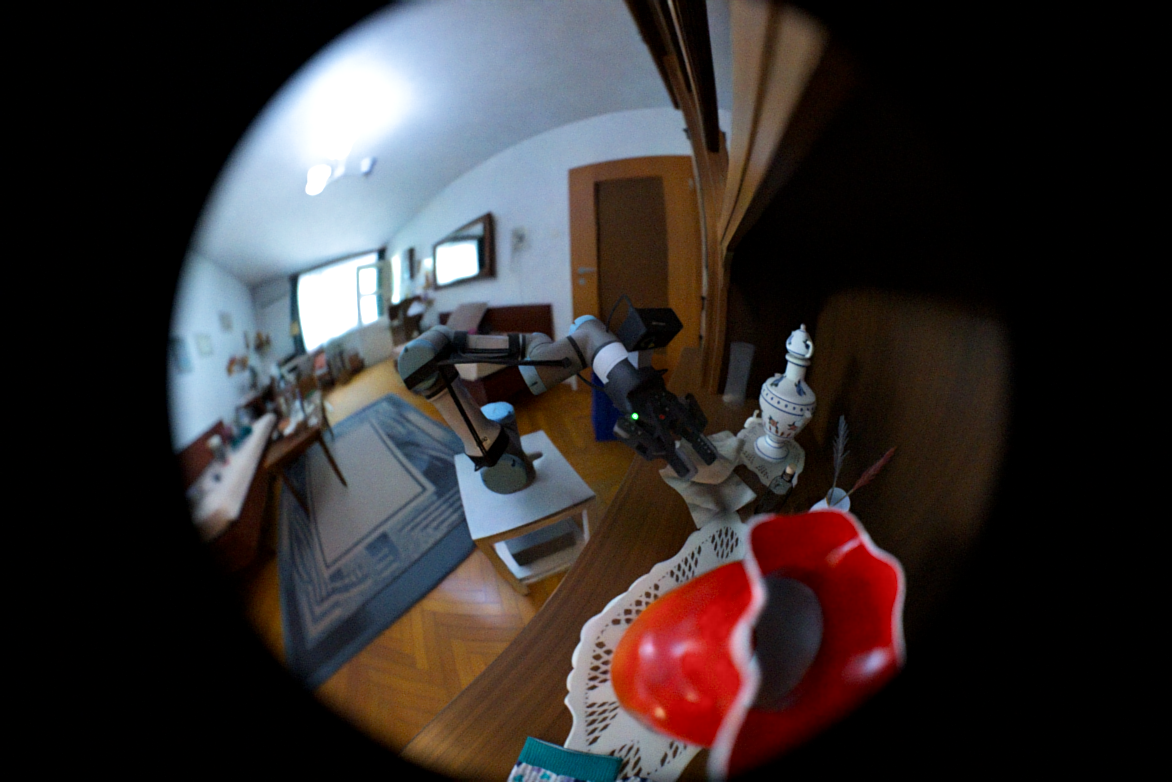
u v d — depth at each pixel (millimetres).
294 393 856
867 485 130
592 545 254
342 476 782
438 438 1461
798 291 422
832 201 92
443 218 2203
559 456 681
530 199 1693
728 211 240
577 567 223
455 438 1479
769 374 537
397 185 1326
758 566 69
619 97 788
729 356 578
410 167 1122
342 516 566
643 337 264
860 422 199
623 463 1289
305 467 686
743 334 540
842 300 270
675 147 1056
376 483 925
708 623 60
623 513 303
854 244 149
